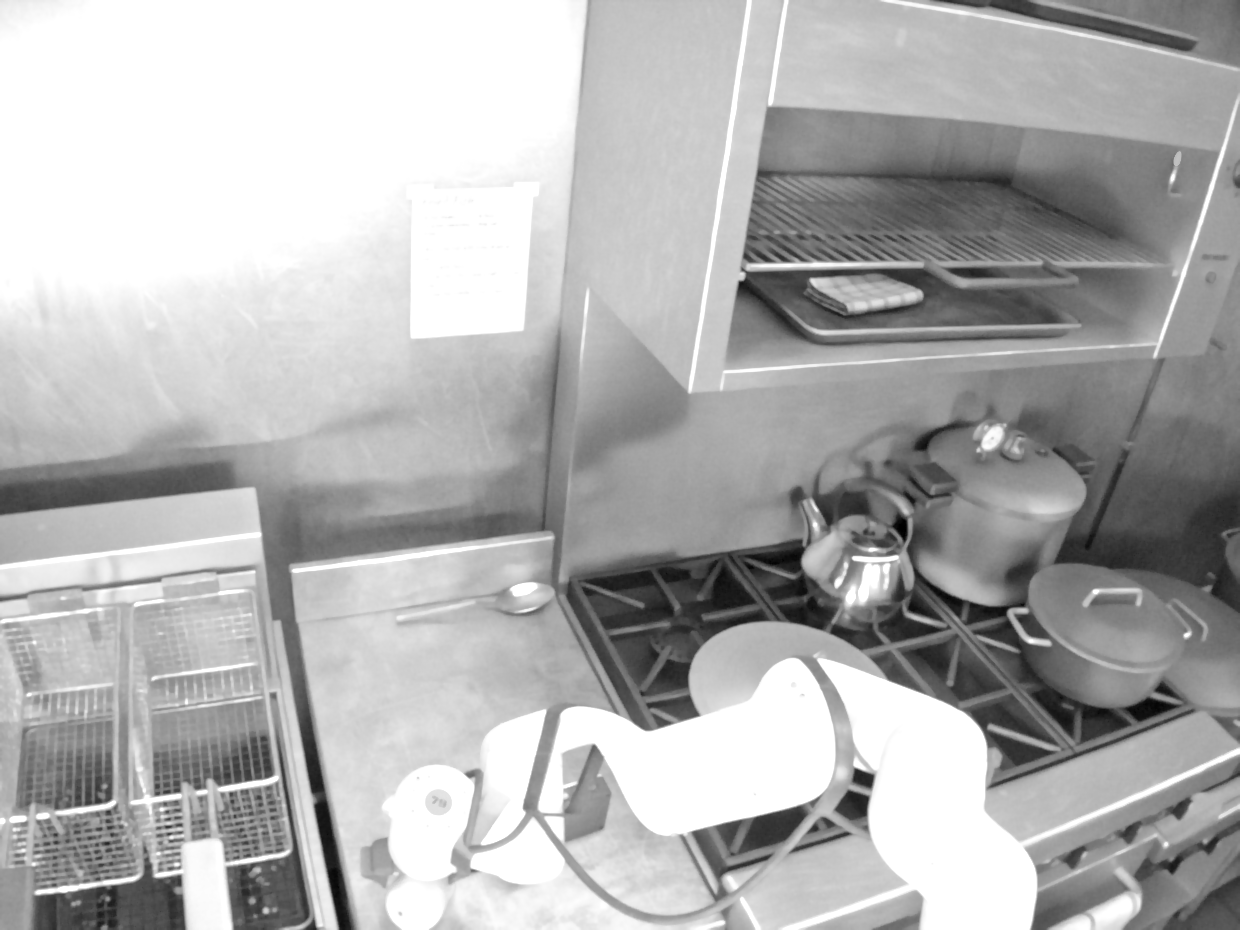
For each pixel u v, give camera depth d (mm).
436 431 1512
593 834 1186
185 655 1261
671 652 1495
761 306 1283
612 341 1416
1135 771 1335
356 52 1176
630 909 742
